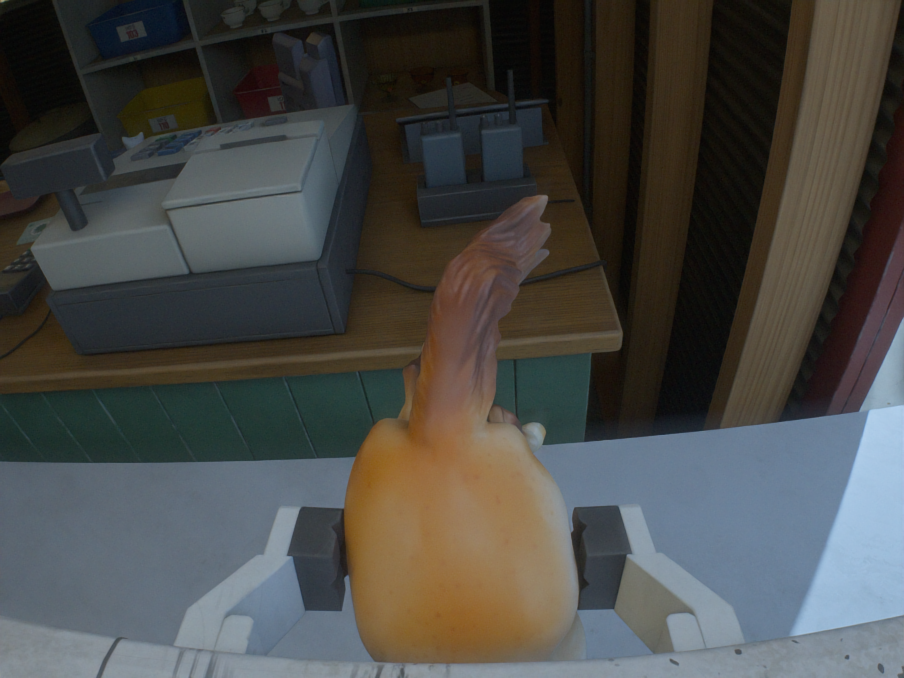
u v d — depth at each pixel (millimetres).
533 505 126
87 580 575
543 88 2692
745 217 875
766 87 744
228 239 648
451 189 850
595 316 712
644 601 120
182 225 634
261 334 728
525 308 734
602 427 1728
